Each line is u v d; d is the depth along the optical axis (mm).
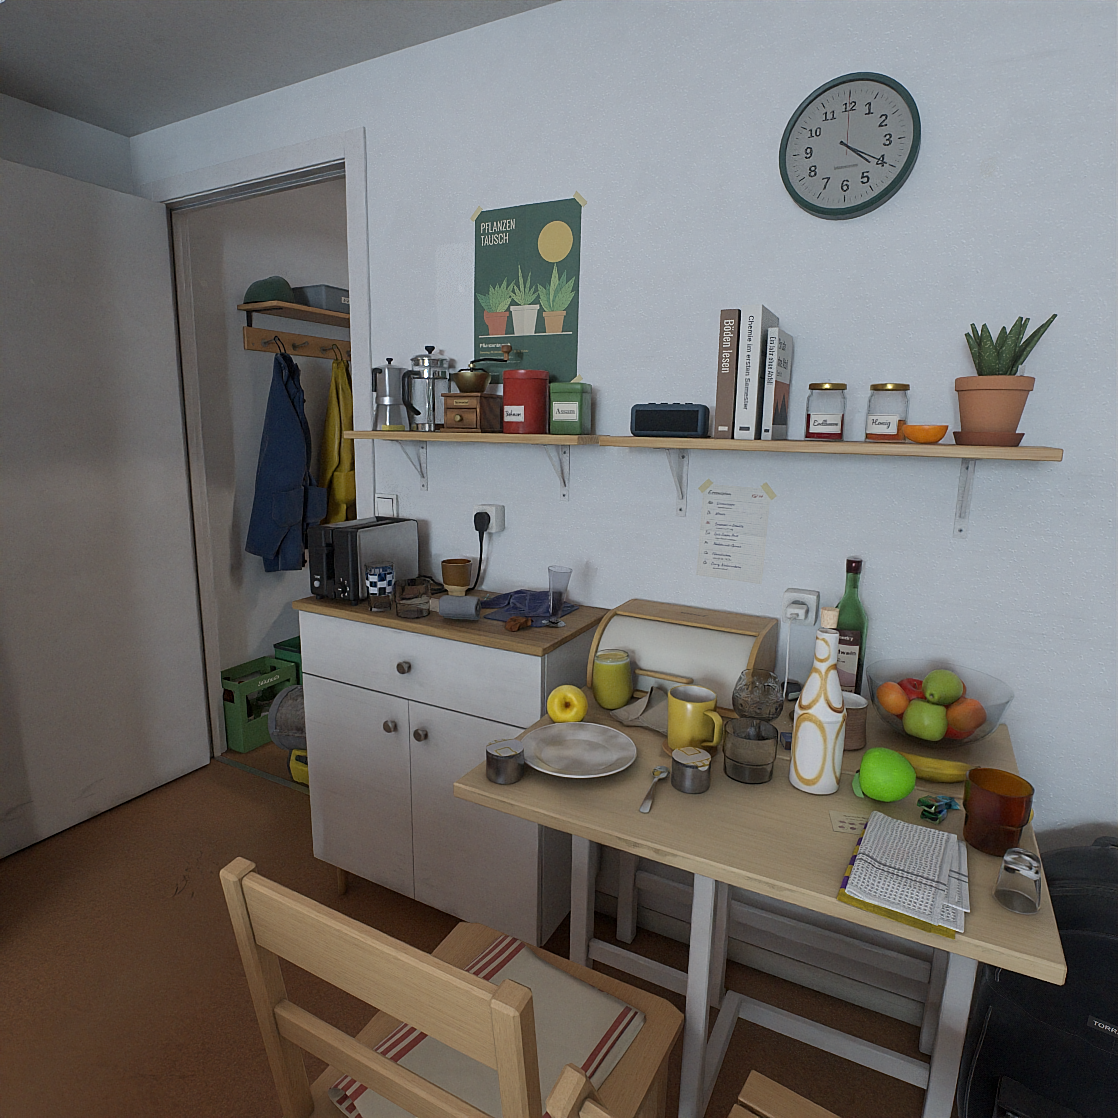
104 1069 1369
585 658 1609
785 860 900
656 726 1270
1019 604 1300
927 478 1341
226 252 2664
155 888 1921
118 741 2300
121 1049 1416
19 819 2050
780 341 1291
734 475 1519
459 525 1893
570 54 1543
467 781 1091
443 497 1904
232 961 1665
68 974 1608
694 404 1413
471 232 1734
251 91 1974
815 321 1392
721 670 1351
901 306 1316
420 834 1662
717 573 1570
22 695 2028
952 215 1254
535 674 1430
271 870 2014
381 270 1884
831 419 1267
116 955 1672
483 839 1569
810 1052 1441
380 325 1915
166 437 2346
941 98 1232
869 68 1277
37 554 2029
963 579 1339
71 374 2061
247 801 2380
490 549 1856
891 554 1393
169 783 2486
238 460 2810
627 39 1478
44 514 2035
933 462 1332
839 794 1063
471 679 1512
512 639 1451
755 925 1586
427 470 1915
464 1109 656
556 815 1002
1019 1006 1119
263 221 2794
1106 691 1254
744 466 1505
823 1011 1545
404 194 1811
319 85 1887
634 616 1525
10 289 1897
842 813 1010
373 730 1682
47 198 1951
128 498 2252
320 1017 1512
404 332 1880
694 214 1471
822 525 1448
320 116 1902
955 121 1228
